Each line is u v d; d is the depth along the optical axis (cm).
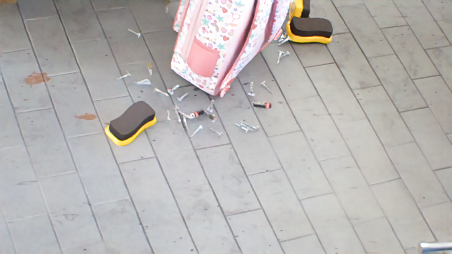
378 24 292.8
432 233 248.8
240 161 249.7
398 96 276.1
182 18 250.7
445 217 252.8
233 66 249.3
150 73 260.4
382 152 261.9
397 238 245.3
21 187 230.6
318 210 245.5
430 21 299.0
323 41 281.4
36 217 226.5
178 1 280.3
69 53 259.4
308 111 265.1
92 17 269.2
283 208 243.5
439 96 279.7
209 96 260.8
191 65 250.8
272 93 265.6
